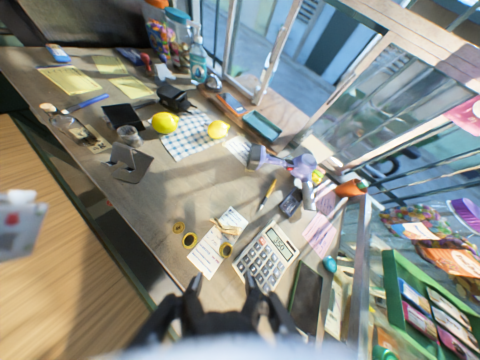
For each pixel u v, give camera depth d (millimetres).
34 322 227
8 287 236
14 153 337
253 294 137
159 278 683
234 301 247
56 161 1002
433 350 258
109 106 338
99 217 732
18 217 95
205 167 377
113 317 256
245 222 331
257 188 397
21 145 351
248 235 317
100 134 330
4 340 211
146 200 287
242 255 280
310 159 407
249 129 491
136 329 257
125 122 328
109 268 287
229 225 302
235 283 261
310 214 410
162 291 662
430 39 256
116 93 414
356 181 468
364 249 342
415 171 417
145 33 586
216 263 268
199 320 99
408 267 336
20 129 373
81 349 228
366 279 300
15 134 359
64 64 401
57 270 263
